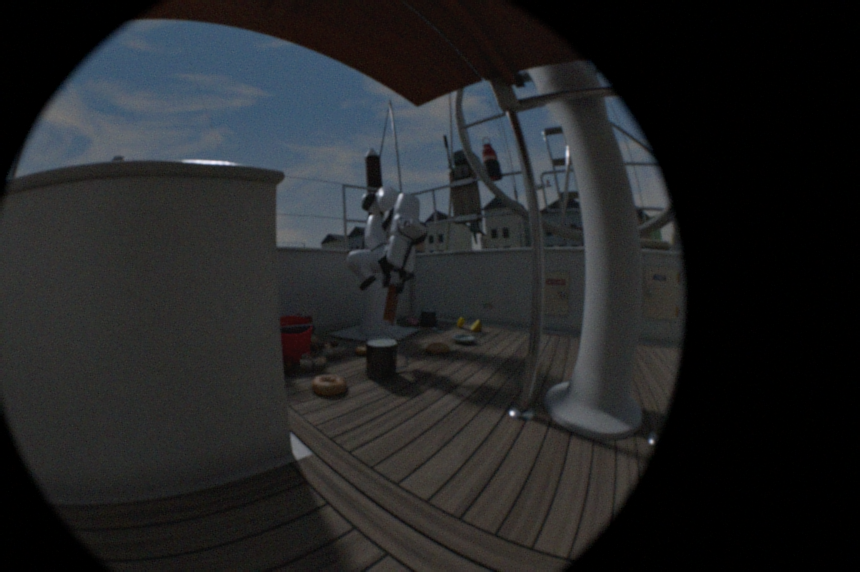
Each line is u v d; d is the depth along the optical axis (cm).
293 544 18.3
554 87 24.0
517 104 29.9
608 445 19.7
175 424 26.1
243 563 14.7
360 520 21.9
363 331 117.0
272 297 33.9
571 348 68.7
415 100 44.9
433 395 53.5
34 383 13.7
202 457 28.1
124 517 15.3
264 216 32.2
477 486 24.1
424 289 168.3
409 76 36.4
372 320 114.3
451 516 20.3
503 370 61.8
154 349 24.7
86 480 16.5
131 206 21.6
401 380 63.9
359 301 148.0
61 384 16.6
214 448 29.2
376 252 112.1
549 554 9.4
